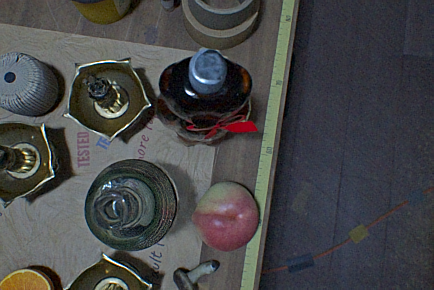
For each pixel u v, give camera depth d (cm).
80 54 52.0
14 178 46.5
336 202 134.7
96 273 44.5
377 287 130.7
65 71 51.6
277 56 52.5
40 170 46.5
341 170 136.7
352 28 144.6
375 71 142.2
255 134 50.8
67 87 51.3
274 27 53.2
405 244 133.0
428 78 142.2
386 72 142.2
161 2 53.4
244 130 37.4
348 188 135.5
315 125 138.8
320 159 136.9
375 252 132.4
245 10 44.5
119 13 51.2
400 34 144.6
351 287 130.5
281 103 51.5
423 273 131.6
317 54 142.8
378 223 133.9
